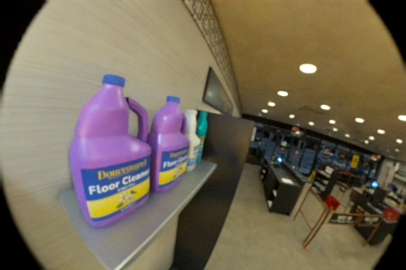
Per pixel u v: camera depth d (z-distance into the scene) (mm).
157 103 469
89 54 175
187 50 544
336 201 2553
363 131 1888
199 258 959
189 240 965
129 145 198
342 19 278
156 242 665
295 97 1964
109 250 114
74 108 184
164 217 232
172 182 353
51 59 100
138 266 473
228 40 980
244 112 6326
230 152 786
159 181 306
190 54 581
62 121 162
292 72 1190
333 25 360
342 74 740
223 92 1388
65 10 72
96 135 143
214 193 843
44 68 93
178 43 463
